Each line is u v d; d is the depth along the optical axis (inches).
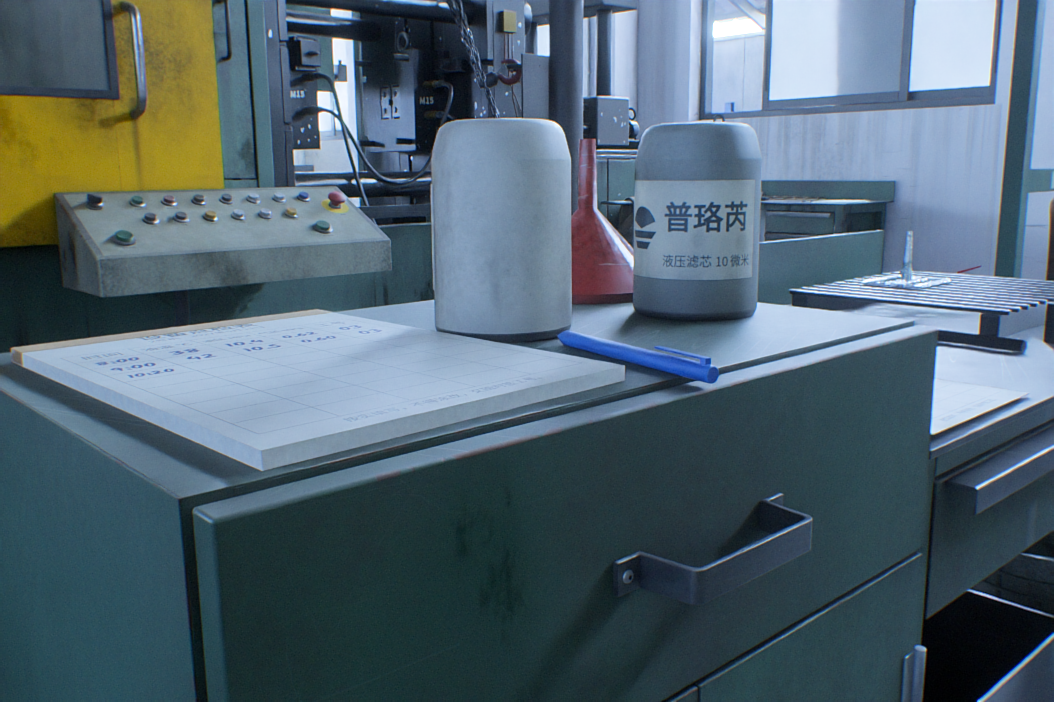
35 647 20.02
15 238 67.53
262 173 83.93
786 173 242.15
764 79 248.94
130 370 19.43
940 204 214.12
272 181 84.68
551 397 18.02
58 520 17.30
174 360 20.42
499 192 23.01
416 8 104.71
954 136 209.78
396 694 14.72
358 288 92.29
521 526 16.08
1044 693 52.32
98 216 67.44
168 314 79.94
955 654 58.74
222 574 12.43
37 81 70.96
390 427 15.40
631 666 18.70
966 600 57.75
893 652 26.94
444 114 109.23
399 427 15.53
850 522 24.11
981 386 35.02
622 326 26.16
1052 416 37.88
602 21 128.63
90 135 69.99
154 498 13.37
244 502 12.87
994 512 35.03
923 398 26.02
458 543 15.16
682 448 18.86
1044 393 34.48
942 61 216.24
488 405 16.88
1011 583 64.02
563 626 17.16
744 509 20.69
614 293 30.52
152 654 14.37
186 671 13.37
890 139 220.67
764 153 246.13
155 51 72.32
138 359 20.56
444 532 14.93
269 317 26.19
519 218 23.19
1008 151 75.23
